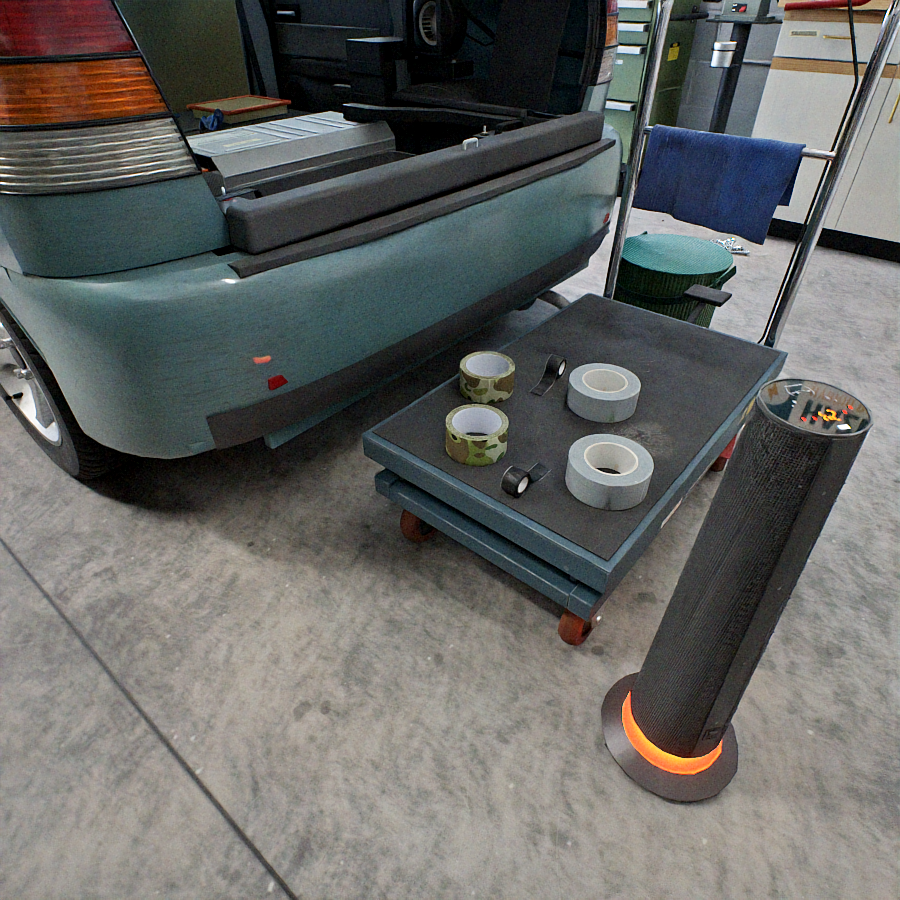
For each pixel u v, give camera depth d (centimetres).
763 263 252.5
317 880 80.4
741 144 122.3
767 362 128.1
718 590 68.1
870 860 82.2
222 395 99.6
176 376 94.6
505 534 95.0
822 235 266.0
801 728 96.7
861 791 89.2
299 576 121.1
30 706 99.6
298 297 99.3
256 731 96.3
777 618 72.0
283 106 220.0
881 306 219.7
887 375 181.9
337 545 127.7
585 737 95.5
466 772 91.3
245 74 244.1
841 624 112.1
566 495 95.4
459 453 100.5
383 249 108.7
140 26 208.3
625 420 111.4
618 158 168.2
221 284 91.4
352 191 104.4
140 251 89.4
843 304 221.1
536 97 167.8
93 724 97.2
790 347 195.6
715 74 306.5
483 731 96.3
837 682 102.9
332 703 100.0
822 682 102.9
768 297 225.9
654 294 163.6
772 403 56.9
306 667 105.2
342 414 165.8
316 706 99.6
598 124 157.1
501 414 103.4
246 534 130.2
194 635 110.3
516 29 166.3
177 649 108.0
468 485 97.7
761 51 290.0
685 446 105.3
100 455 125.2
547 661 106.1
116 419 101.5
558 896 79.0
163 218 88.6
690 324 142.7
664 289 161.5
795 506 58.4
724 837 84.4
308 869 81.4
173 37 217.5
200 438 103.8
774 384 59.6
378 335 116.3
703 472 118.0
